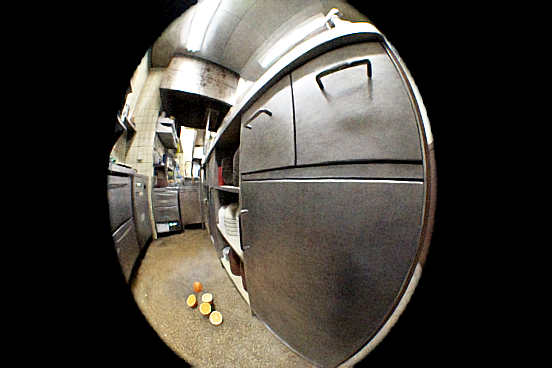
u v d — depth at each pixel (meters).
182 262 0.666
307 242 0.183
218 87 1.163
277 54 1.040
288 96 0.205
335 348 0.084
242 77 1.470
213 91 1.118
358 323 0.075
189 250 0.875
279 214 0.236
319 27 0.522
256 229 0.308
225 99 1.280
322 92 0.146
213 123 2.009
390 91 0.055
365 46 0.056
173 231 1.142
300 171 0.198
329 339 0.108
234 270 0.613
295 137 0.206
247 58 1.101
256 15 0.465
